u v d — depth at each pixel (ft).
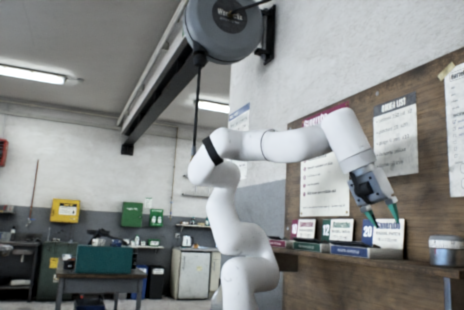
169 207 25.850
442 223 2.931
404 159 3.333
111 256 11.760
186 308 21.072
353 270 3.755
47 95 22.390
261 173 6.033
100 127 24.946
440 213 2.957
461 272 2.282
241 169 6.746
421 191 3.140
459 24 3.114
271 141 3.037
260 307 5.558
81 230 23.657
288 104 5.510
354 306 3.684
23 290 22.070
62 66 18.060
